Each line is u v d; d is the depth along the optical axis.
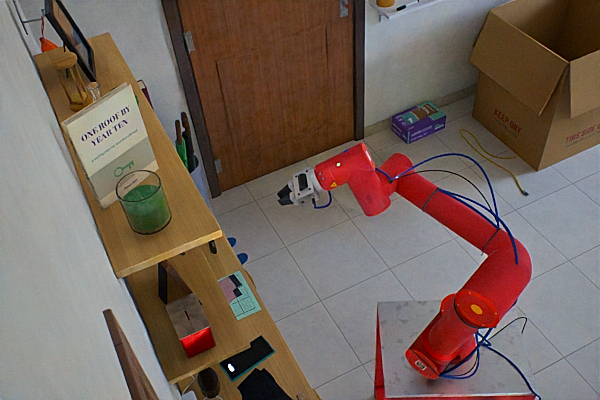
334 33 3.214
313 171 1.631
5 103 0.512
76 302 0.432
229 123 3.284
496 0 3.589
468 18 3.581
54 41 2.577
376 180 1.617
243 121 3.323
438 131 3.826
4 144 0.407
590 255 3.094
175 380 1.361
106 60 1.520
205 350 1.392
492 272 1.471
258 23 2.968
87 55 1.503
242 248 3.311
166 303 1.483
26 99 0.752
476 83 3.996
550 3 3.534
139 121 1.136
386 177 1.643
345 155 1.596
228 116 3.250
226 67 3.049
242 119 3.311
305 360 2.825
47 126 0.939
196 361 1.380
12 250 0.288
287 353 1.869
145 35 2.744
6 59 0.707
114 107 1.077
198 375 1.791
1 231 0.281
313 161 3.732
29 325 0.258
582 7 3.525
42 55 1.560
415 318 2.112
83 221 0.848
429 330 1.789
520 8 3.448
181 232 1.110
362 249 3.239
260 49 3.071
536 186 3.444
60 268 0.424
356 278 3.115
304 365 2.808
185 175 1.212
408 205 3.425
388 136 3.832
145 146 1.177
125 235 1.116
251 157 3.523
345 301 3.026
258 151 3.512
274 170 3.677
